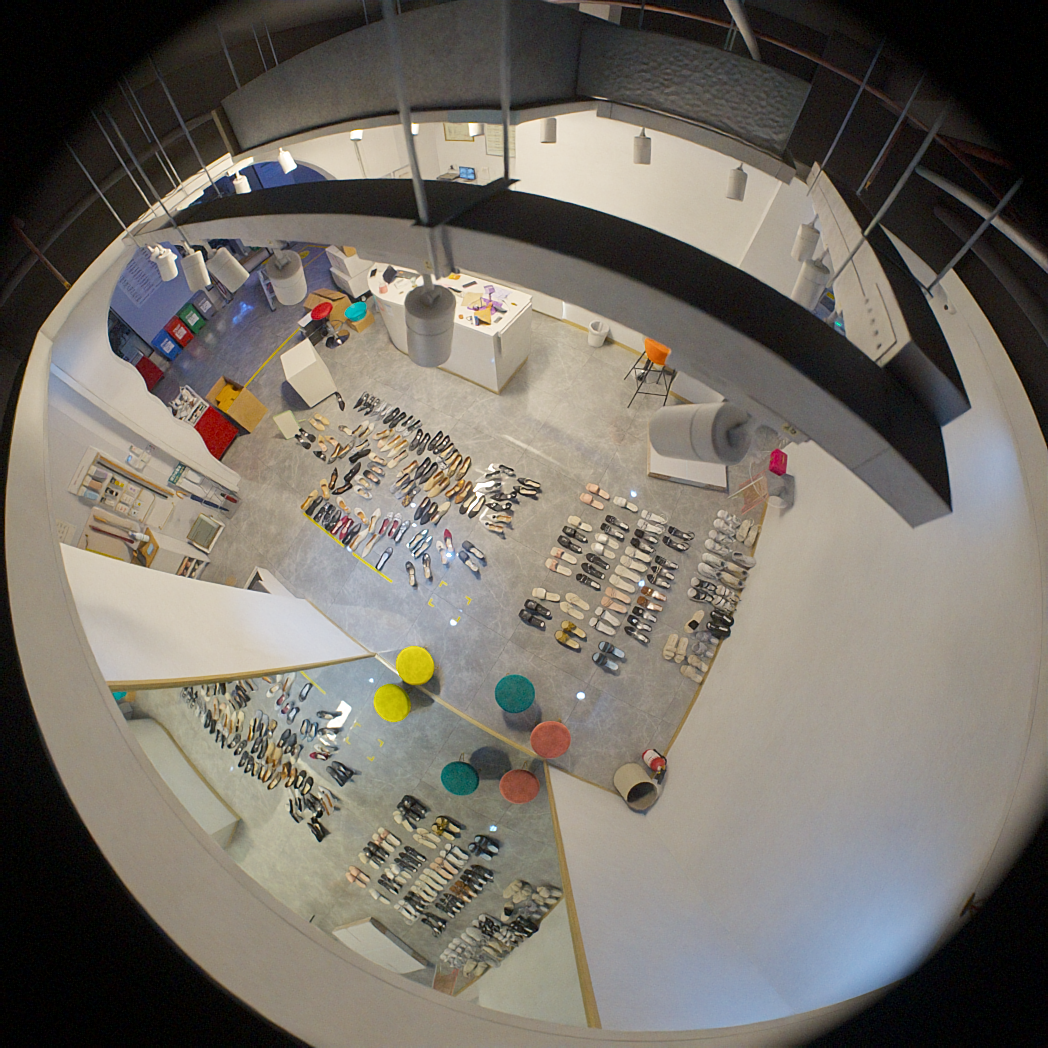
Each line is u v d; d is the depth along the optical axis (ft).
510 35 0.696
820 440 0.811
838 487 6.756
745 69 0.705
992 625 1.684
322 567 9.695
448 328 1.667
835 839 2.240
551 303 12.222
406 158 8.380
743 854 3.456
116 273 3.111
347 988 0.307
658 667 8.992
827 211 1.474
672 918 2.660
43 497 0.881
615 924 2.430
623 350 12.620
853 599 4.831
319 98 1.174
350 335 12.839
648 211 7.198
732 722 6.407
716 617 9.200
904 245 2.908
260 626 5.641
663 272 0.782
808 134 2.476
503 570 9.839
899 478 0.680
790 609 6.733
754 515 10.524
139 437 5.957
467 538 10.112
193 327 13.272
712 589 9.529
